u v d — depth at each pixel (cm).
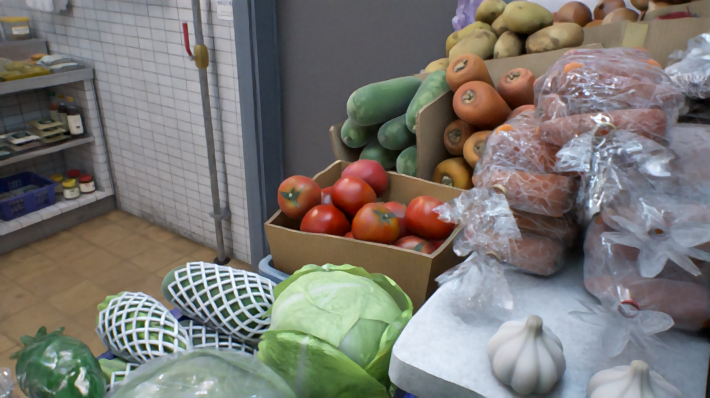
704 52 60.7
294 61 211.2
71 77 264.6
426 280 61.4
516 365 35.5
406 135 90.9
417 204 64.5
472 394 37.6
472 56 85.4
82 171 305.6
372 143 96.1
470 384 37.7
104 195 298.6
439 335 42.0
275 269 74.8
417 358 39.7
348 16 190.2
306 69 209.2
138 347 54.0
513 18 93.1
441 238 64.7
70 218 286.9
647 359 40.0
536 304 45.9
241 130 227.2
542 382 35.2
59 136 275.3
